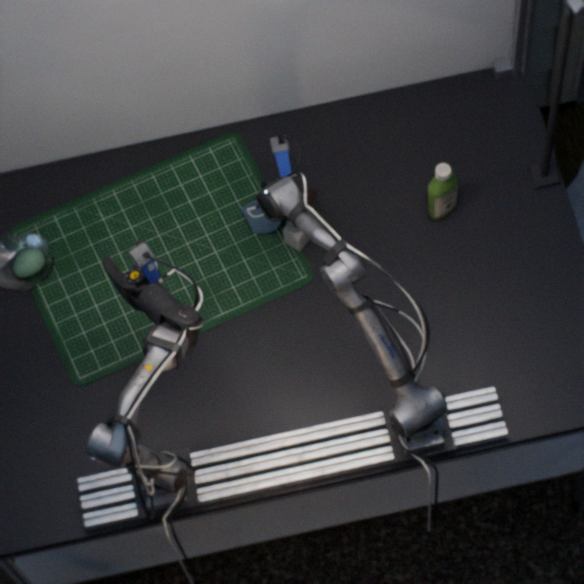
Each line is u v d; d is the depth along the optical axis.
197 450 3.422
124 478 3.374
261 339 3.522
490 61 3.755
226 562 4.094
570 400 3.411
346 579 4.052
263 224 3.630
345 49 3.580
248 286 3.577
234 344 3.521
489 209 3.619
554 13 4.145
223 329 3.538
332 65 3.629
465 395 3.400
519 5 3.496
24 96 3.484
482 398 3.395
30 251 3.586
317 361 3.490
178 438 3.437
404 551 4.073
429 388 3.268
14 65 3.372
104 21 3.297
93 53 3.392
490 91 3.751
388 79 3.733
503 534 4.073
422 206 3.634
